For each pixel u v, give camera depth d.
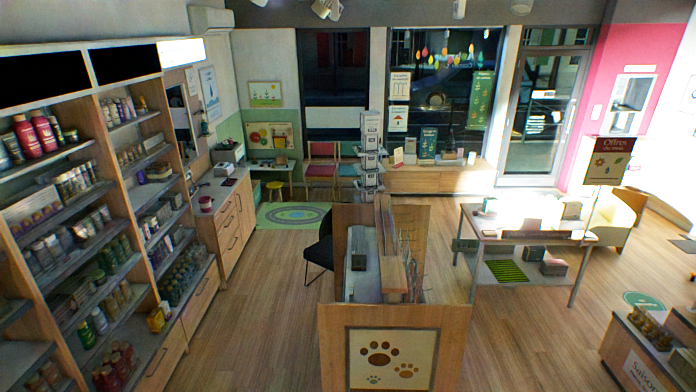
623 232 3.989
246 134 5.608
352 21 4.855
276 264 4.035
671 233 4.525
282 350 2.962
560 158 5.615
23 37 1.924
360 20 4.847
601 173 2.733
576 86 5.133
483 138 5.651
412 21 4.831
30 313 1.704
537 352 2.913
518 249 3.768
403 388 1.866
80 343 2.114
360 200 3.877
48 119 1.908
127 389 2.164
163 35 3.304
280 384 2.681
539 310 3.339
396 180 5.437
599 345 2.969
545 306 3.385
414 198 5.527
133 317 2.703
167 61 3.006
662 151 4.933
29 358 1.691
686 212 4.570
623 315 2.581
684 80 4.605
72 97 1.851
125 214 2.355
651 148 4.995
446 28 4.972
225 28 4.345
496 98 5.294
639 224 4.736
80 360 2.006
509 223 3.256
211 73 4.352
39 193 1.745
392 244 1.922
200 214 3.266
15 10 1.878
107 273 2.249
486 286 3.654
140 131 2.912
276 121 5.500
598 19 4.747
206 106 4.213
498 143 5.537
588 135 5.232
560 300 3.456
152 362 2.396
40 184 1.820
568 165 5.507
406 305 1.621
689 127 4.533
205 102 4.185
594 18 4.744
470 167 5.410
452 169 5.345
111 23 2.608
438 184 5.444
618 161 2.686
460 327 1.665
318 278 3.802
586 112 5.090
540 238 3.046
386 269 1.726
